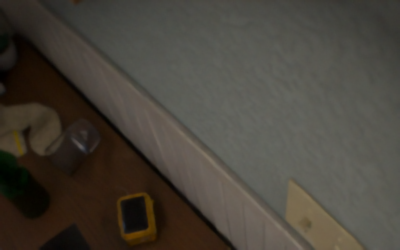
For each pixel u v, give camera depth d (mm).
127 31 637
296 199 581
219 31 444
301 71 386
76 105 1185
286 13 342
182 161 912
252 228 851
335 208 522
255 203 694
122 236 1017
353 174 439
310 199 549
